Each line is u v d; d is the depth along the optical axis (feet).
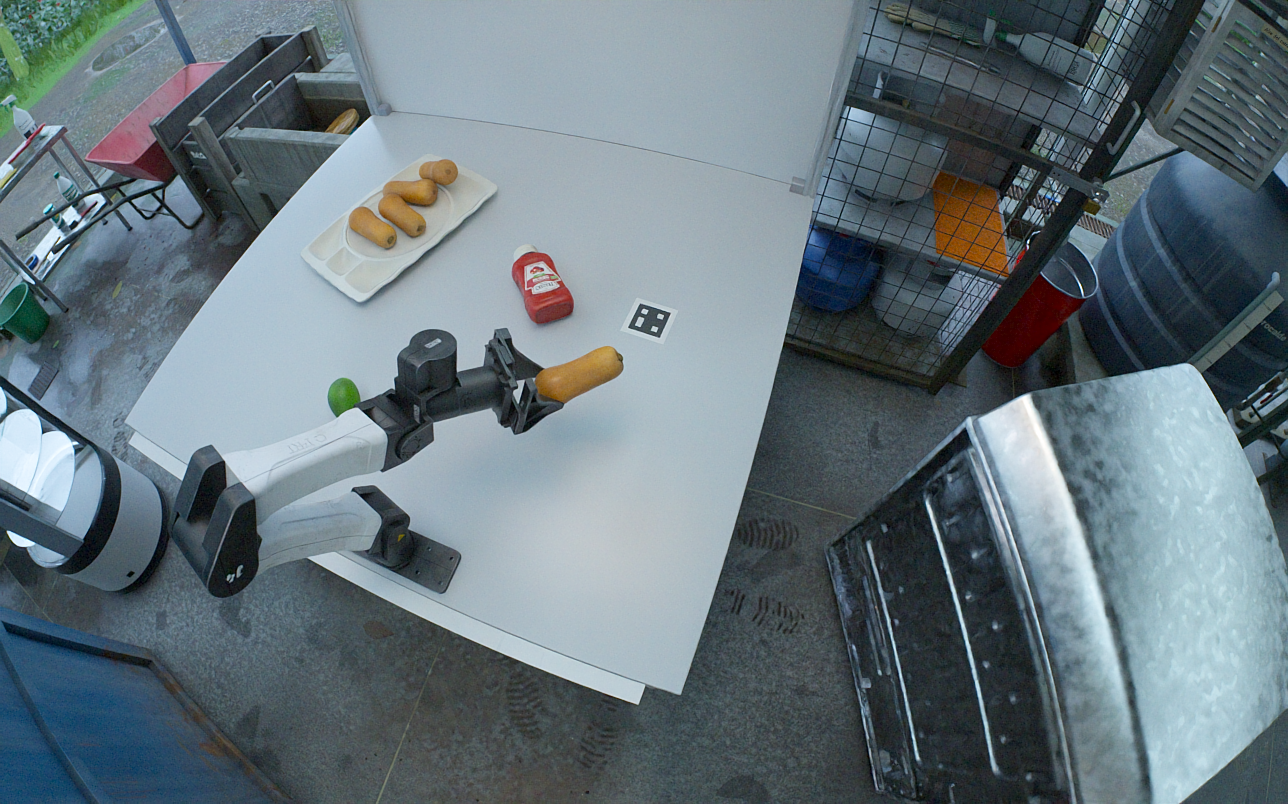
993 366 6.396
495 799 4.181
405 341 3.307
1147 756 1.581
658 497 2.814
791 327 6.283
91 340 6.828
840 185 5.039
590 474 2.879
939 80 3.286
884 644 4.064
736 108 3.618
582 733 4.510
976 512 2.827
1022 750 2.257
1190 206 3.748
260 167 6.129
